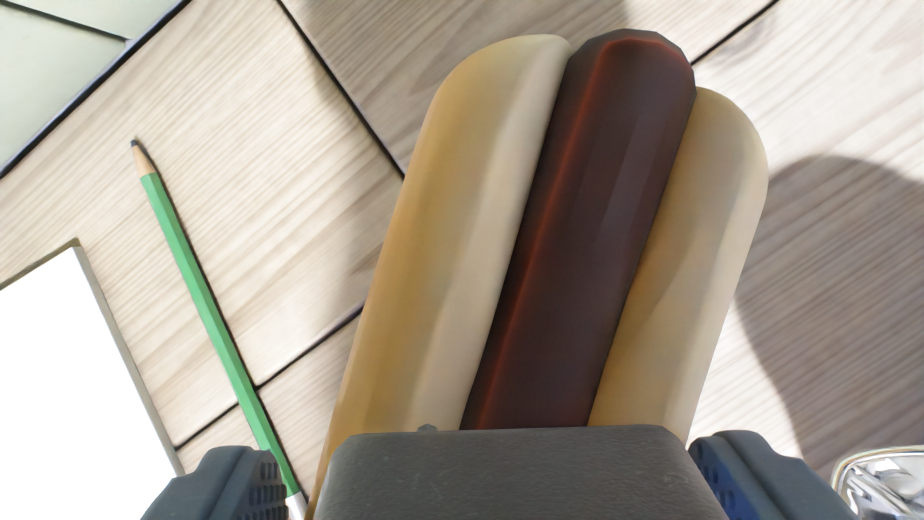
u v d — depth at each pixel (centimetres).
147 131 33.6
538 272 14.0
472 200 13.3
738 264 14.3
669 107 13.6
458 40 30.3
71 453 34.3
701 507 6.1
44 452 34.6
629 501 6.2
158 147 33.5
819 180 27.4
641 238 14.2
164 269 33.6
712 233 13.9
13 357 34.8
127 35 32.6
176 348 33.6
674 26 28.4
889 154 26.8
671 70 13.5
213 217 33.0
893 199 26.9
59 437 34.4
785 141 27.6
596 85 13.6
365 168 31.3
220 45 32.6
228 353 32.3
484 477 6.7
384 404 13.6
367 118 31.3
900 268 26.9
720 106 14.2
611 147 13.6
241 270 32.7
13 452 35.0
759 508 11.5
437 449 7.2
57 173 34.7
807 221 27.6
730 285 14.3
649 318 14.4
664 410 14.1
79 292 33.8
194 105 33.0
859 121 27.0
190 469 33.7
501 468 6.8
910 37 26.5
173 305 33.6
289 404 32.5
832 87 27.2
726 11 27.9
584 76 13.7
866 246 27.1
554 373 14.0
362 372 14.1
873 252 27.1
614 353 14.7
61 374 34.2
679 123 13.9
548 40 13.6
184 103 33.1
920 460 18.3
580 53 14.0
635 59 13.4
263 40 32.1
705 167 14.2
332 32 31.4
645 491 6.4
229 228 32.8
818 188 27.4
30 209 35.1
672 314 14.2
